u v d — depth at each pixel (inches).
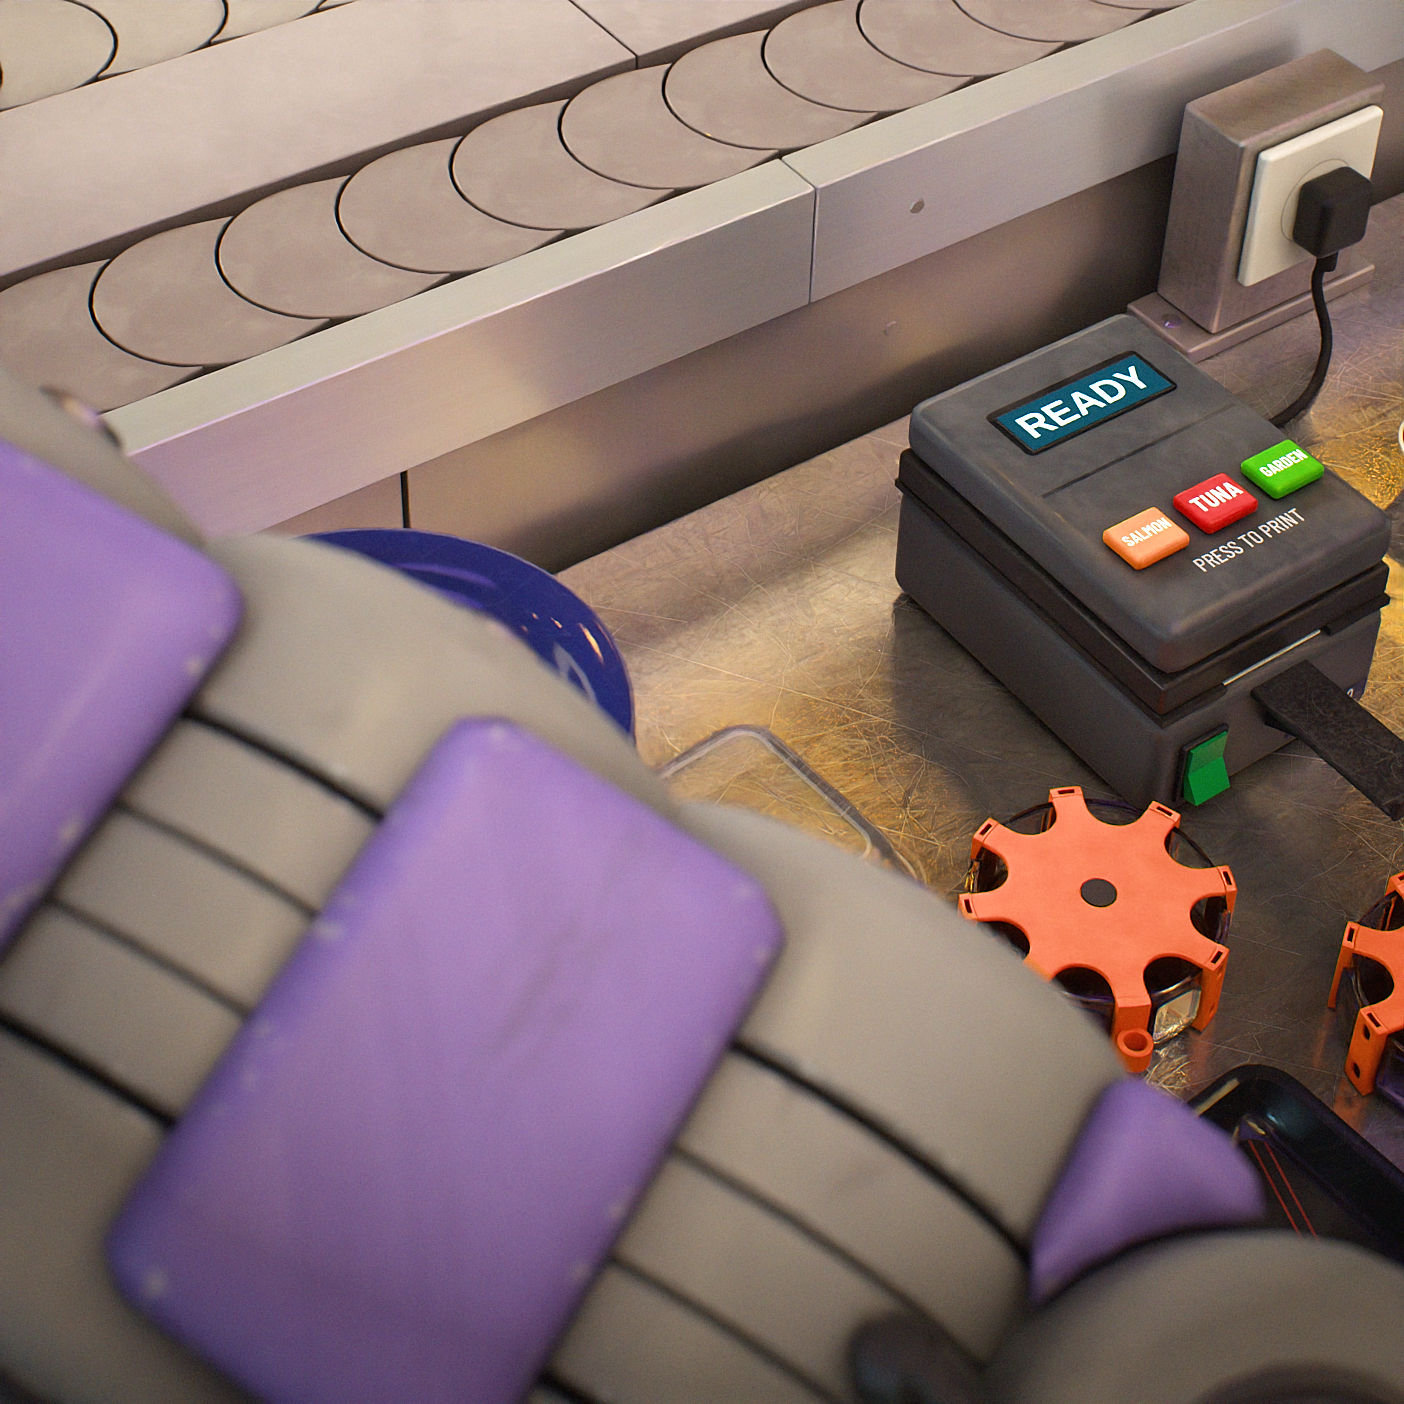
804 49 54.51
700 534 52.09
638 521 53.00
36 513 13.19
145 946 12.35
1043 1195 13.12
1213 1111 41.28
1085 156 54.91
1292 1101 41.42
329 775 12.87
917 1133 12.76
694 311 50.10
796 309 52.61
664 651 49.53
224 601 13.19
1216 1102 41.25
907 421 55.06
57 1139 11.84
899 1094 12.79
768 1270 12.28
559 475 50.90
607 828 12.82
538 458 50.30
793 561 51.60
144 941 12.34
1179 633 44.21
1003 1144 12.97
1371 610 47.45
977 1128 12.91
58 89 52.13
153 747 12.99
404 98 52.15
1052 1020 13.27
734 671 49.21
